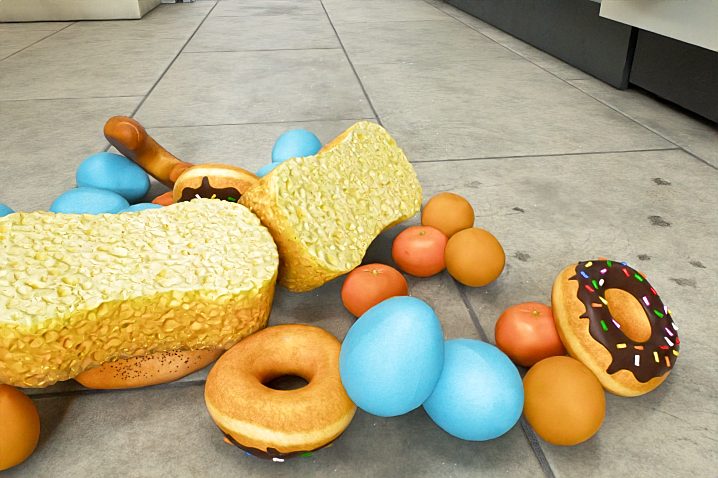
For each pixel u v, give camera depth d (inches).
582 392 13.50
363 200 20.61
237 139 34.63
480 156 31.89
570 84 45.70
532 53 55.77
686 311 19.31
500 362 13.75
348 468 13.89
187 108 40.38
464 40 61.94
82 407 15.70
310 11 81.84
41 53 57.31
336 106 40.51
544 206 26.40
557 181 28.90
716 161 31.06
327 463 14.03
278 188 18.02
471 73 48.84
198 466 13.98
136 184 25.81
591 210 26.01
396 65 51.69
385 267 19.08
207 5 88.39
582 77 47.28
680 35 32.22
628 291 16.63
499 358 13.87
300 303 19.83
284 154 27.20
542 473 13.73
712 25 29.75
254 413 13.34
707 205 26.39
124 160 25.91
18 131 36.24
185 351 16.16
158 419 15.30
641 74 41.04
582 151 32.47
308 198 18.75
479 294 20.28
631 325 16.71
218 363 14.70
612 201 26.82
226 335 15.86
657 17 34.12
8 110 40.28
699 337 18.11
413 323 12.53
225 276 15.24
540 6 56.18
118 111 39.88
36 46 60.51
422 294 20.25
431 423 15.11
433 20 74.29
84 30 69.15
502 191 27.88
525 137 34.55
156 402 15.84
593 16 46.59
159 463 14.06
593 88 44.32
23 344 13.16
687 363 17.07
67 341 13.79
